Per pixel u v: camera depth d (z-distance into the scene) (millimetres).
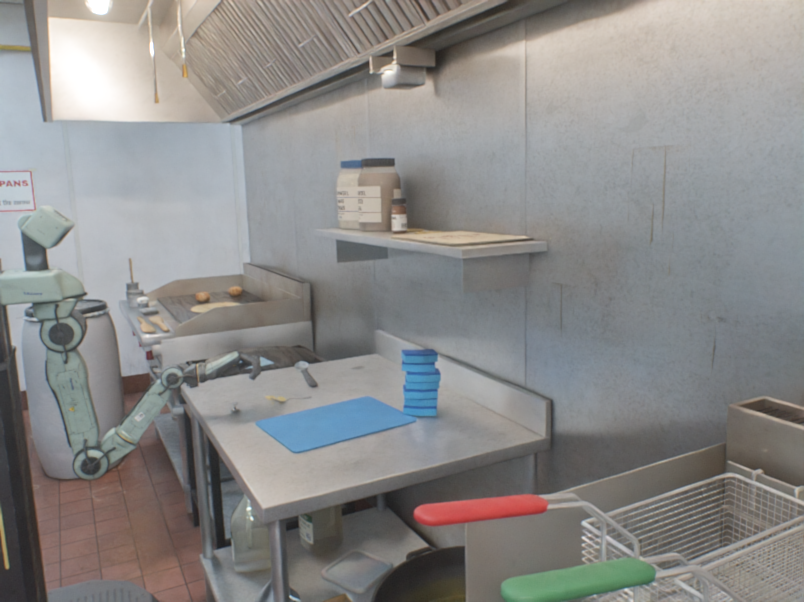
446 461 1652
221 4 2894
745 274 1242
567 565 1021
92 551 2975
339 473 1600
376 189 2243
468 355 2143
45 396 3612
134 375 5300
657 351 1448
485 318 2034
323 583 2278
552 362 1770
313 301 3438
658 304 1432
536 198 1760
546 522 988
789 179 1149
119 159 5045
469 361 2141
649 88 1395
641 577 640
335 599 2086
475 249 1629
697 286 1339
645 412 1497
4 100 4654
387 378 2378
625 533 848
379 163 2247
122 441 2007
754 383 1248
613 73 1479
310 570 2358
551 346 1767
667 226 1390
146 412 2029
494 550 948
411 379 1943
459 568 1567
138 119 4051
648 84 1396
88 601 2178
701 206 1312
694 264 1340
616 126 1487
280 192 3752
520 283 1802
